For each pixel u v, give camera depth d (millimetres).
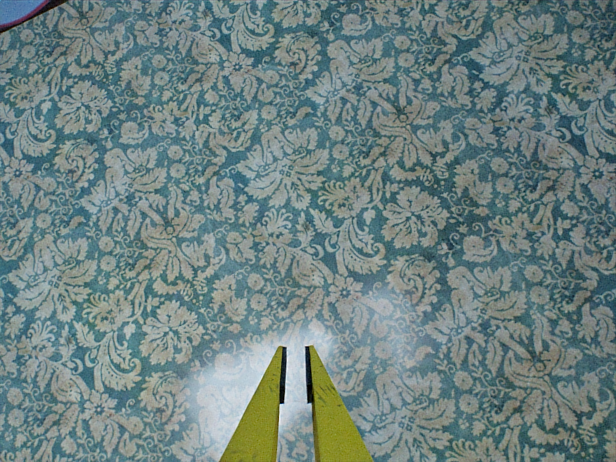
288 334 357
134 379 363
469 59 379
